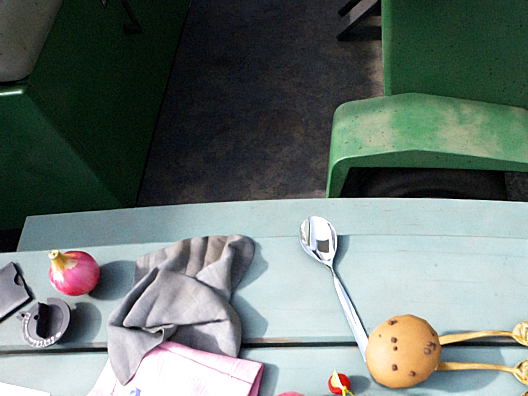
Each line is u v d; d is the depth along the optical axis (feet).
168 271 1.345
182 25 3.689
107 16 2.583
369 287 1.452
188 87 3.479
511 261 1.492
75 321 1.406
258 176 3.211
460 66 2.405
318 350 1.391
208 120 3.371
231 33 3.680
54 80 2.170
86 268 1.328
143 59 3.079
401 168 2.819
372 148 2.519
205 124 3.359
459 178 2.793
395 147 2.492
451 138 2.526
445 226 2.658
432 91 2.594
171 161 3.250
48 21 1.994
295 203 2.686
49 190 2.732
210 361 1.286
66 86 2.271
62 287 1.305
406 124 2.528
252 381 1.307
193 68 3.547
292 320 1.416
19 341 1.383
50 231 2.622
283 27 3.707
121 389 1.330
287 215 2.661
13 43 1.786
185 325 1.376
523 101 2.651
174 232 2.622
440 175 2.770
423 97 2.595
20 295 1.412
